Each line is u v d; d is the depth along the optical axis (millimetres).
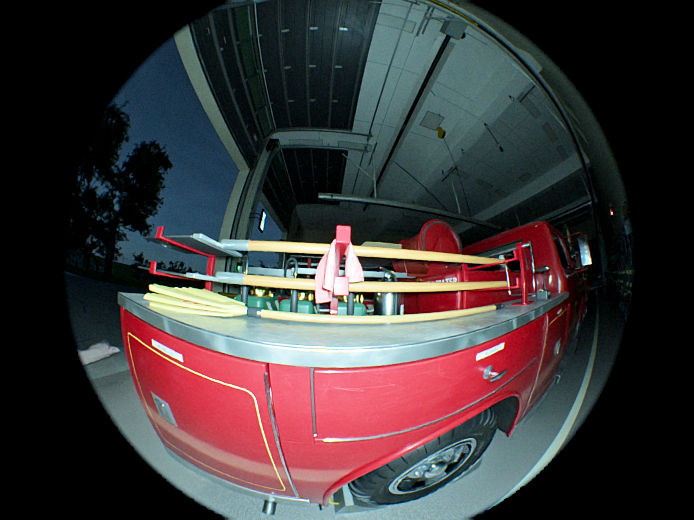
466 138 3309
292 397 248
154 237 293
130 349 156
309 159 5557
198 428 163
